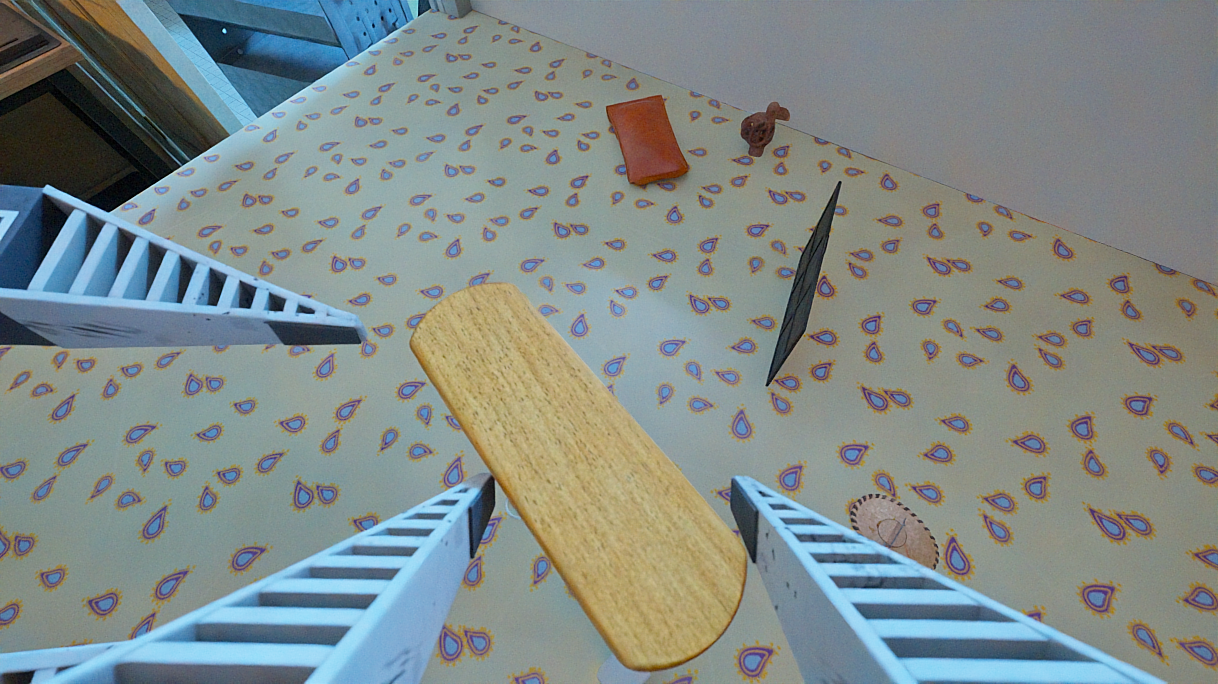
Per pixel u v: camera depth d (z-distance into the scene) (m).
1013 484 0.439
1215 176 0.468
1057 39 0.464
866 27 0.551
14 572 0.446
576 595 0.114
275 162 0.720
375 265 0.609
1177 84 0.438
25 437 0.514
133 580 0.437
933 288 0.549
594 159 0.687
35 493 0.483
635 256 0.595
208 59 2.358
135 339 0.143
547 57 0.822
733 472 0.458
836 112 0.643
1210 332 0.504
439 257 0.611
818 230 0.512
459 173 0.687
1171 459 0.443
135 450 0.500
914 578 0.087
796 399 0.491
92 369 0.553
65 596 0.433
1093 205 0.545
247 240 0.643
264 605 0.082
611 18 0.745
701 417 0.487
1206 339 0.501
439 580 0.100
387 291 0.588
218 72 2.296
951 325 0.524
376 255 0.618
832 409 0.484
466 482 0.135
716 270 0.578
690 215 0.624
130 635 0.415
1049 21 0.458
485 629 0.403
